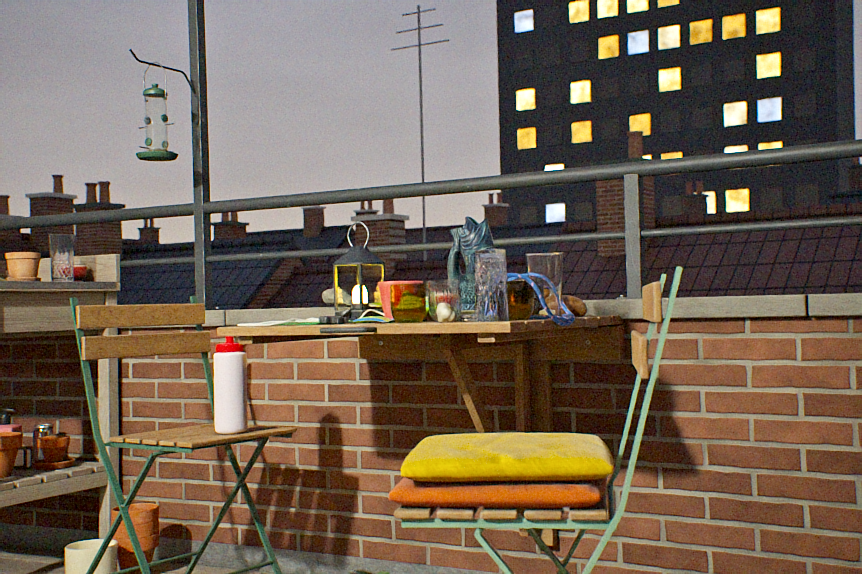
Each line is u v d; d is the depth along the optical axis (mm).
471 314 2471
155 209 3824
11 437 3388
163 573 3400
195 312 3213
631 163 2960
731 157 2820
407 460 1731
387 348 3104
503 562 1669
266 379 3375
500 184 3150
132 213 3875
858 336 2519
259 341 2647
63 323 3488
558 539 2882
